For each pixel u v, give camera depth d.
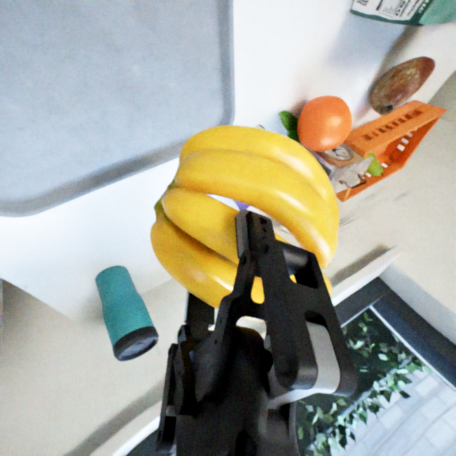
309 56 0.438
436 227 0.851
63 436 0.539
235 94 0.414
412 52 0.579
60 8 0.260
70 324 0.659
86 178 0.376
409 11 0.371
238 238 0.149
